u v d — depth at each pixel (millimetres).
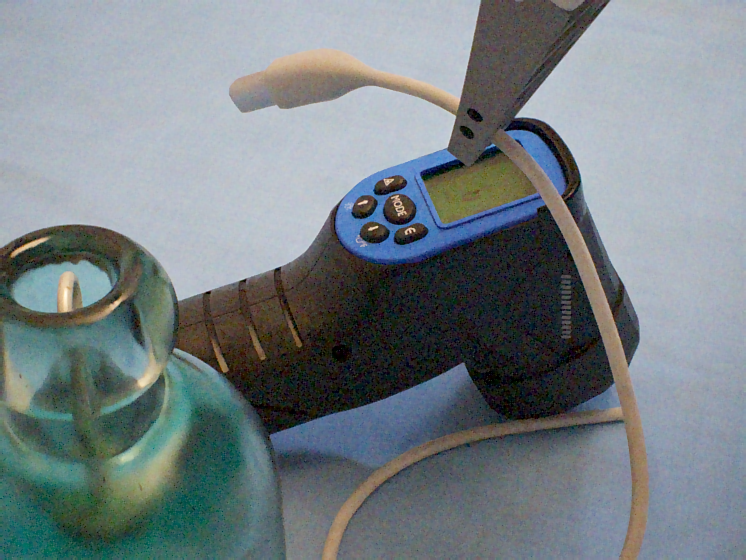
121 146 522
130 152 519
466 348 377
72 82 557
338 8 604
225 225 485
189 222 487
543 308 375
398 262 353
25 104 544
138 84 556
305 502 388
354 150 521
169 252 474
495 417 414
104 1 608
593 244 375
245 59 571
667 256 473
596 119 538
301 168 512
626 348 399
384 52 576
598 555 375
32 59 570
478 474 397
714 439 408
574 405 401
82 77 560
